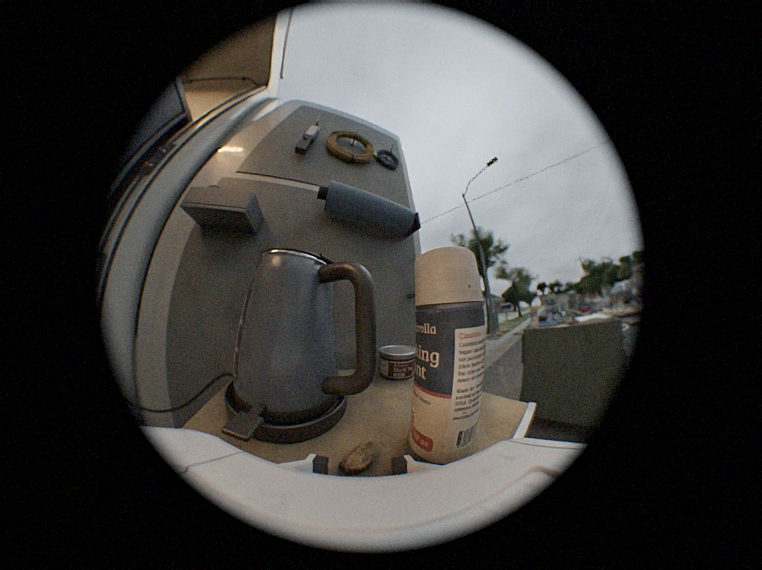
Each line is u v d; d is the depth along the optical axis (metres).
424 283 0.117
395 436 0.101
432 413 0.077
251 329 0.116
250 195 0.228
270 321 0.122
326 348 0.155
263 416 0.084
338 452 0.077
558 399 0.343
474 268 0.103
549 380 0.467
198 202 0.168
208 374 0.173
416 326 0.121
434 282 0.108
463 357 0.081
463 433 0.062
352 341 0.351
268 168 0.352
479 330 0.087
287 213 0.354
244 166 0.313
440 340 0.093
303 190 0.391
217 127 0.255
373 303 0.145
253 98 0.330
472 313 0.089
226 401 0.083
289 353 0.119
